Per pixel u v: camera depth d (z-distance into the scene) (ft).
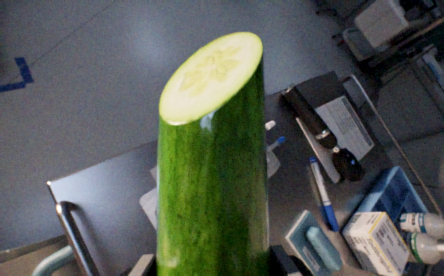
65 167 3.115
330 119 1.507
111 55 4.071
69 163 3.155
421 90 3.372
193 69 0.325
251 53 0.298
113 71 3.977
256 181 0.251
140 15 4.720
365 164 1.523
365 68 2.510
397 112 3.745
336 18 9.730
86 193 0.716
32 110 3.173
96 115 3.568
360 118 1.720
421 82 3.335
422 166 2.678
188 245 0.224
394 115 3.799
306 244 0.999
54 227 2.821
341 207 1.254
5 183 2.745
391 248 1.052
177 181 0.233
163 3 5.164
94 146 3.390
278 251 0.298
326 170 1.300
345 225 1.217
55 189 0.681
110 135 3.559
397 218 1.377
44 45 3.576
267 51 6.378
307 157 1.271
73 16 3.996
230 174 0.232
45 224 2.789
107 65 3.964
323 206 1.191
